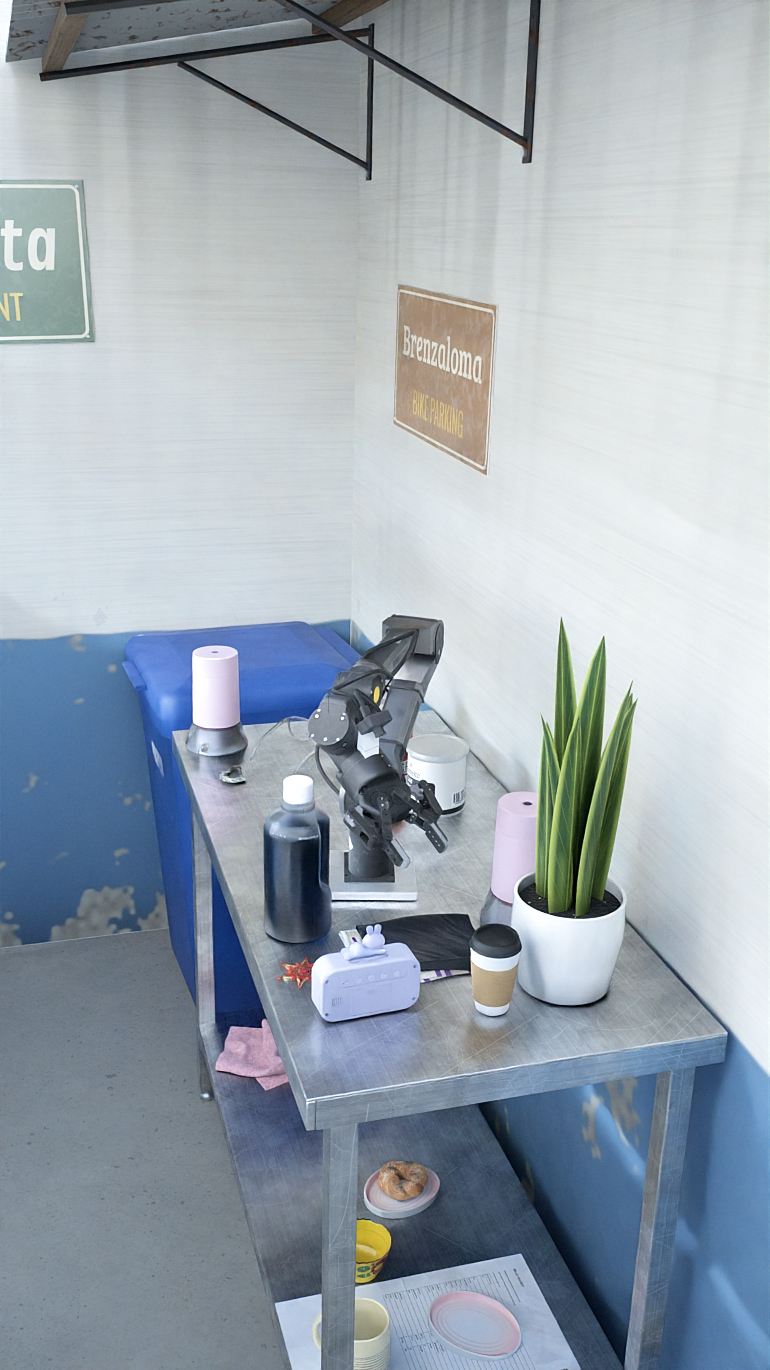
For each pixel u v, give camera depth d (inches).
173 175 114.80
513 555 89.07
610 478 73.98
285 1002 66.24
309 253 120.24
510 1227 87.44
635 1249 77.99
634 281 69.56
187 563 126.60
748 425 59.93
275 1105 99.03
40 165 111.58
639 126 67.84
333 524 129.45
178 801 112.58
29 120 110.23
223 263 118.40
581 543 78.34
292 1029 64.02
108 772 131.36
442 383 100.30
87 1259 94.26
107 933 137.22
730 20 59.01
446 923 72.68
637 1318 71.04
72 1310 89.81
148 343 118.86
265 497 126.62
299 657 116.35
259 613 130.34
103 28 96.50
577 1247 86.73
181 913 121.08
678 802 68.94
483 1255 84.98
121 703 129.36
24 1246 95.32
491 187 88.20
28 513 120.83
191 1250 95.33
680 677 67.77
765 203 57.38
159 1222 97.93
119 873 135.35
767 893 61.19
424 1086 60.48
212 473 124.41
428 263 101.97
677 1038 64.06
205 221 116.79
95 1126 108.19
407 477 111.26
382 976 64.63
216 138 114.79
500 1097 61.97
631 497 71.65
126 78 111.24
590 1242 84.54
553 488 81.77
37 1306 90.06
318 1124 59.49
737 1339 66.87
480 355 92.01
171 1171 103.25
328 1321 64.21
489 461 92.09
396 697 80.40
